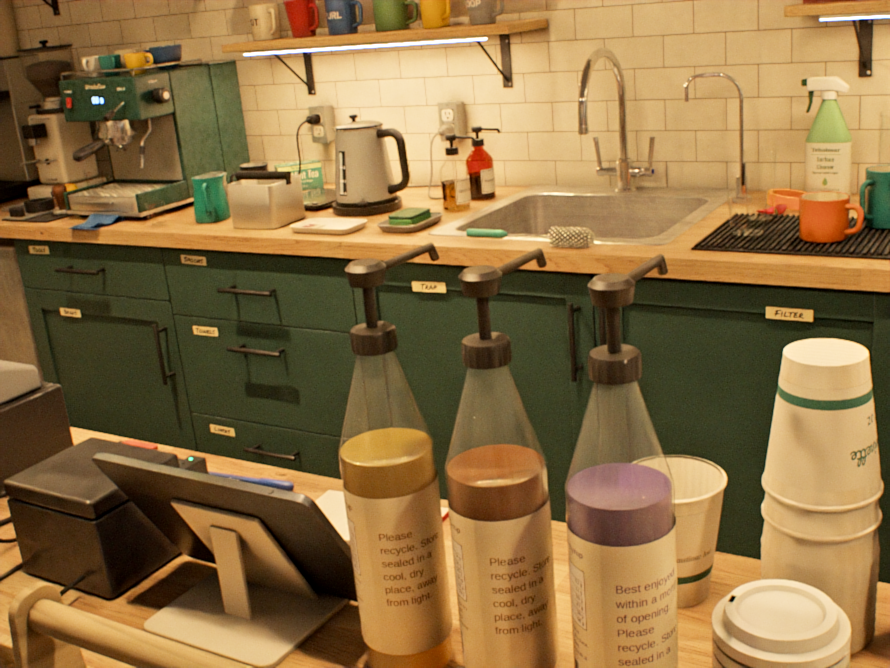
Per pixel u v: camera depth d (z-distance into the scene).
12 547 1.101
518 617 0.754
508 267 0.739
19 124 3.350
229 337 2.677
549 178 2.772
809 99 2.276
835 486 0.765
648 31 2.514
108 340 2.938
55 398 1.291
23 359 3.171
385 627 0.814
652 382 2.117
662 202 2.529
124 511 0.983
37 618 0.629
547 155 2.754
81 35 3.472
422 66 2.858
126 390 2.967
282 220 2.567
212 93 2.977
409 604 0.806
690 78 2.324
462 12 2.746
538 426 2.292
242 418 2.749
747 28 2.396
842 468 0.762
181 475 0.868
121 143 2.862
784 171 2.457
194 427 2.857
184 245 2.626
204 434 2.845
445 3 2.614
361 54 2.944
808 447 0.766
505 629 0.756
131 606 0.971
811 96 2.272
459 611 0.783
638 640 0.704
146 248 2.729
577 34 2.607
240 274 2.588
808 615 0.717
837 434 0.757
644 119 2.590
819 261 1.873
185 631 0.913
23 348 3.154
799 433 0.769
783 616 0.719
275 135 3.191
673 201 2.514
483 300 0.712
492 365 0.713
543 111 2.720
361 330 0.769
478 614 0.760
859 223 1.916
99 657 0.896
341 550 0.849
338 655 0.871
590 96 2.642
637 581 0.689
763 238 2.032
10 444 1.239
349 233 2.437
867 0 2.092
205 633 0.908
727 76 2.311
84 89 2.828
